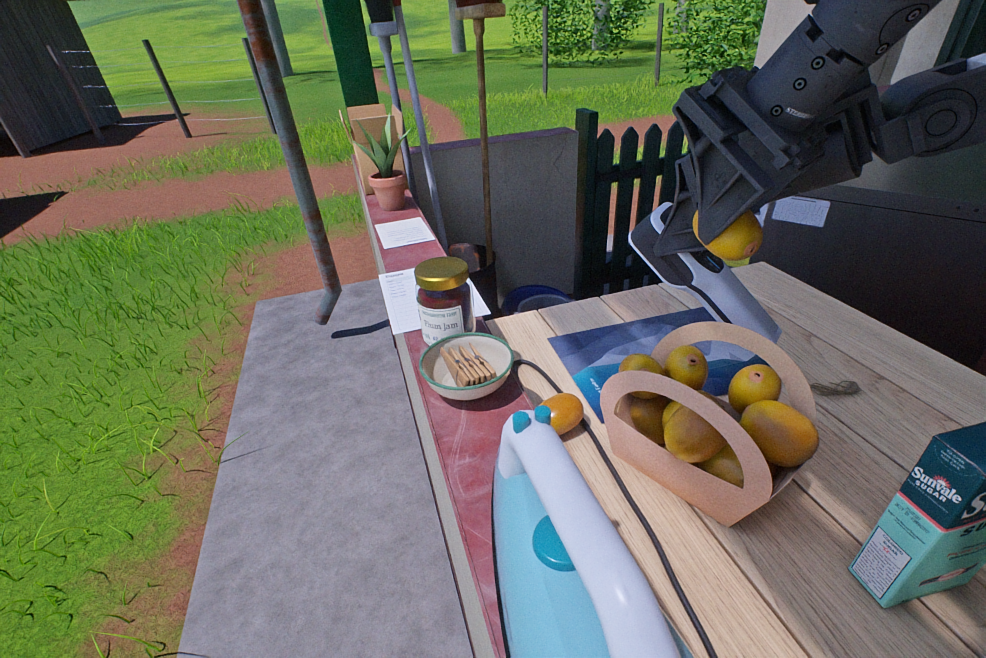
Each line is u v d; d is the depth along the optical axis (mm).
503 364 580
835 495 503
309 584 1272
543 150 1776
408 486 1523
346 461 1625
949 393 619
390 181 1093
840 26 304
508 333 798
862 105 437
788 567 442
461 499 445
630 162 1909
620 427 530
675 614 414
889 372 660
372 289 2681
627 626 215
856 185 1159
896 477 517
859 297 1257
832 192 1185
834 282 1280
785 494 508
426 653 1116
